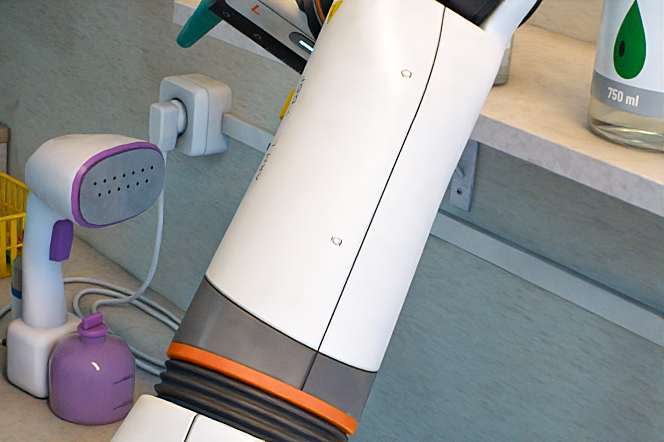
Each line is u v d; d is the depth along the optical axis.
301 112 0.495
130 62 1.520
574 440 1.066
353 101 0.485
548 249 1.056
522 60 0.899
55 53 1.666
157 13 1.458
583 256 1.028
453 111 0.497
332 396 0.465
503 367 1.118
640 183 0.673
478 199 1.110
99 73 1.582
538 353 1.083
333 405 0.466
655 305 0.978
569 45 0.965
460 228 1.115
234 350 0.460
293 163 0.484
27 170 1.204
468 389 1.157
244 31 0.634
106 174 1.146
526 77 0.851
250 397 0.457
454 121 0.498
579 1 0.988
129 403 1.251
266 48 0.639
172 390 0.466
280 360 0.458
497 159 1.085
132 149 1.167
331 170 0.477
